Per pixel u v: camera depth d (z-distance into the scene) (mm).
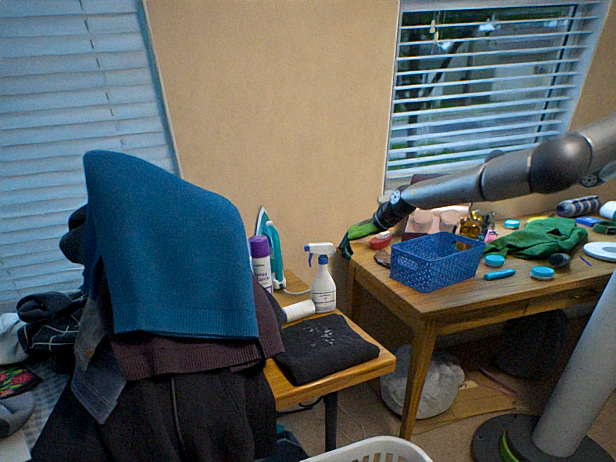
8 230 1360
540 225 1522
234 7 1148
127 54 1167
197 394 787
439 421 1762
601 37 1494
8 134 1201
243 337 784
